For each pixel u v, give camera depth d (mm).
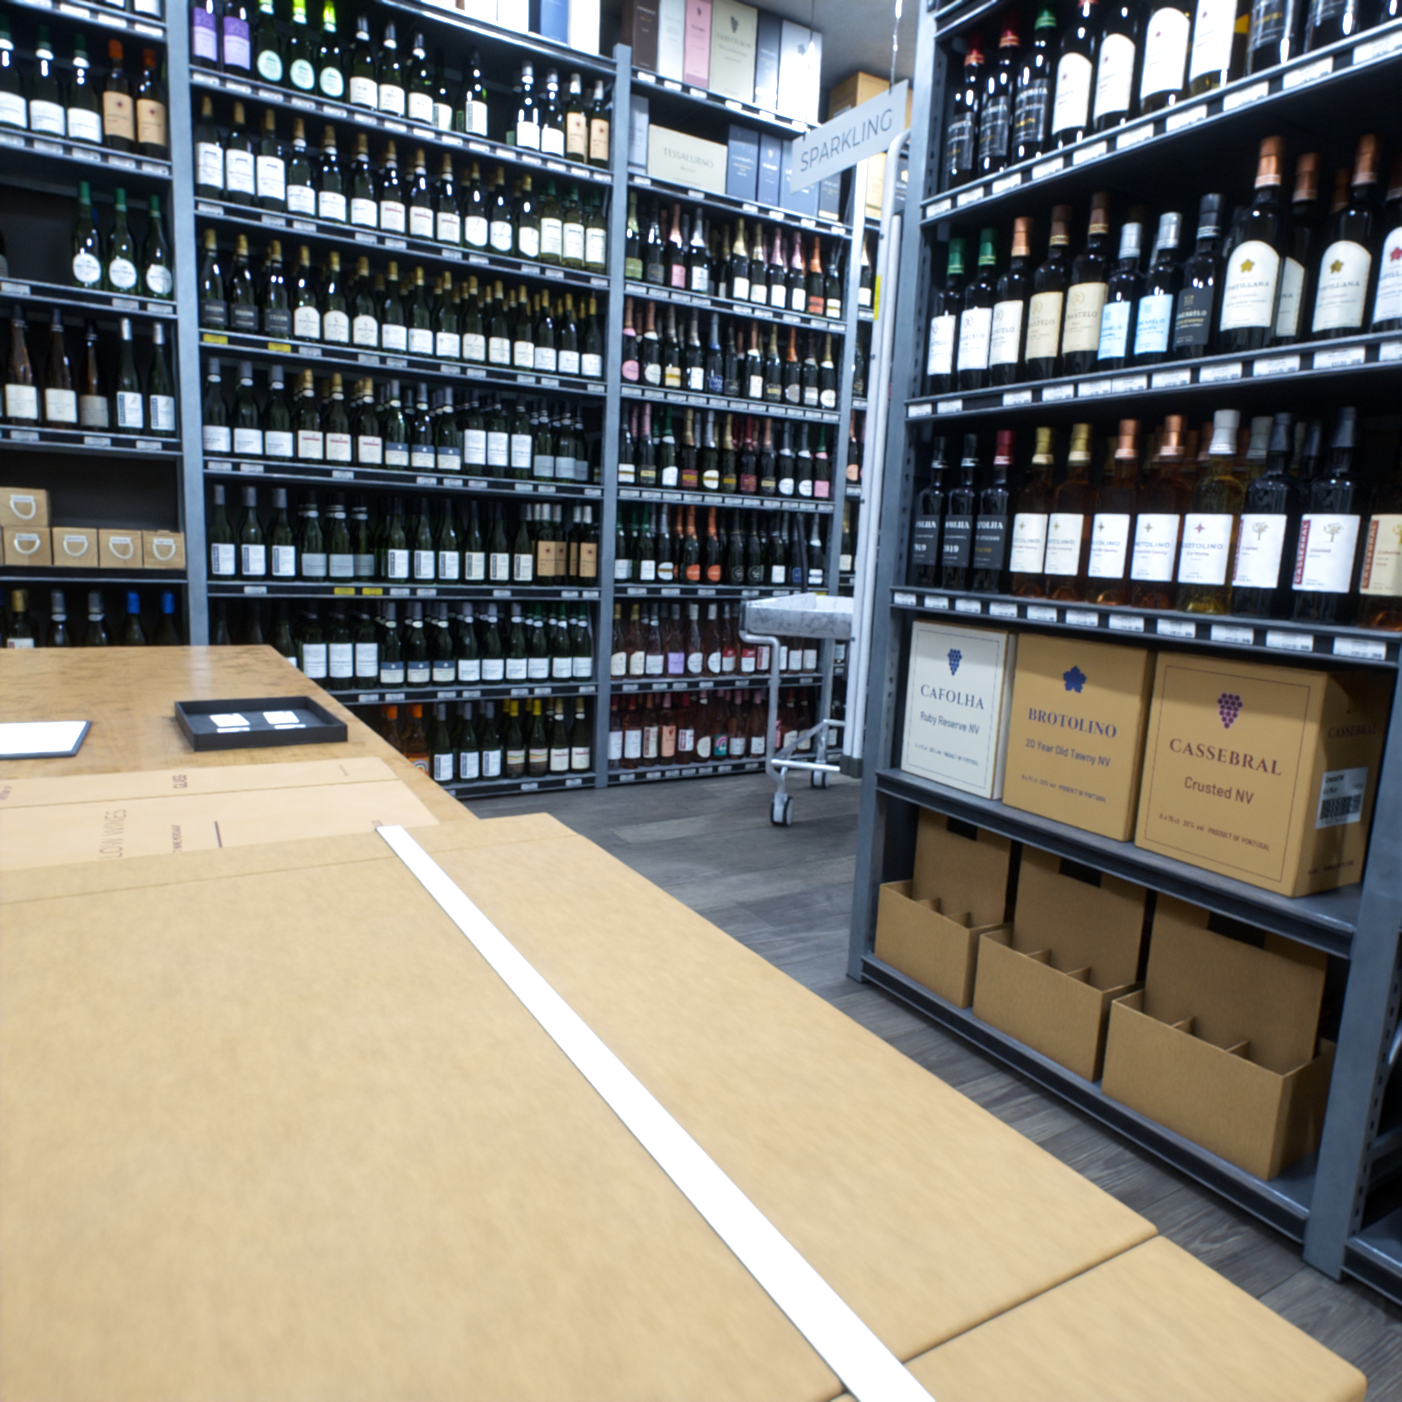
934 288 2066
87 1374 179
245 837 662
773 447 4171
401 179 3514
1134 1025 1639
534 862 467
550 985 341
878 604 2131
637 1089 278
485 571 3594
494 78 3547
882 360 2064
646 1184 238
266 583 3125
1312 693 1404
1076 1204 239
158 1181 231
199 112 2944
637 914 409
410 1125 258
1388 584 1302
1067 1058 1770
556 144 3377
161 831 667
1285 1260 1411
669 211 3861
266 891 415
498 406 3450
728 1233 222
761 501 4017
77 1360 182
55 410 2794
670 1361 188
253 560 3114
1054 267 1742
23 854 610
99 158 2736
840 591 4363
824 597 4026
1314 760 1408
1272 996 1544
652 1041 306
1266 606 1449
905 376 2029
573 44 3367
